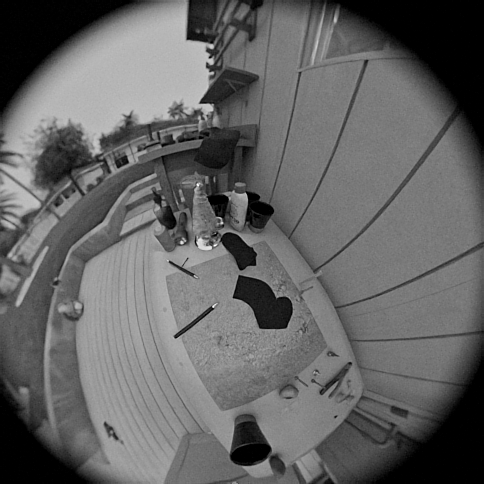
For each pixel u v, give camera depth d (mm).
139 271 865
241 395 123
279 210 487
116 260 899
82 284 611
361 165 98
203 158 366
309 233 373
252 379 152
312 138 169
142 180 1546
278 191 438
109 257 909
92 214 933
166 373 417
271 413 79
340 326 210
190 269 308
